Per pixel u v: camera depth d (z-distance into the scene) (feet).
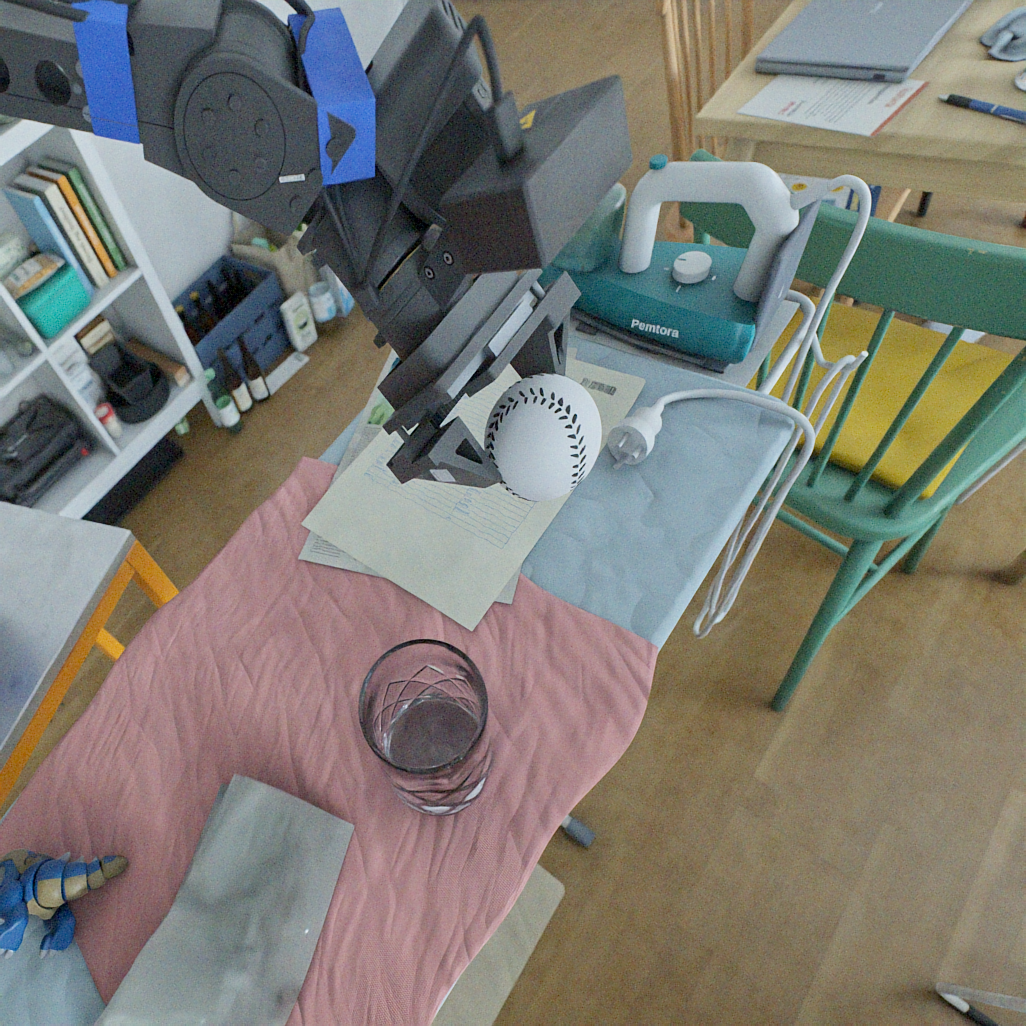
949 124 2.757
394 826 1.414
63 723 5.450
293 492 2.041
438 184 0.970
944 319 1.931
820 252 2.086
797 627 4.190
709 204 2.373
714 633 4.320
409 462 1.165
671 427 1.772
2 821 1.710
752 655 4.177
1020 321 1.811
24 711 1.987
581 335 2.133
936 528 3.784
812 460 3.141
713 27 4.008
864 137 2.905
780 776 3.776
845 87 3.084
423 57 0.844
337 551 1.865
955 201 5.726
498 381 2.045
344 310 7.305
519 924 3.738
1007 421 2.970
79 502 5.968
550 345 1.171
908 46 2.999
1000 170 2.818
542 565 1.658
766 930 3.422
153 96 0.905
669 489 1.671
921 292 1.929
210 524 6.216
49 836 1.638
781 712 3.953
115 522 6.520
